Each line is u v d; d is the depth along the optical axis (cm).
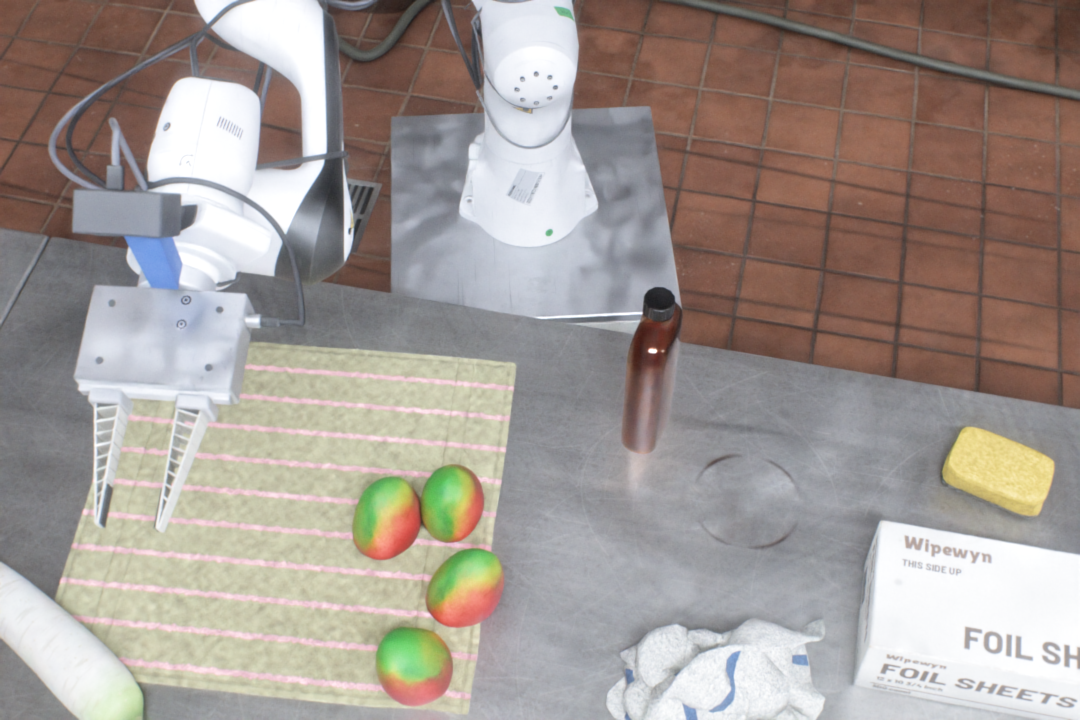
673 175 309.2
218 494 153.4
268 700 139.9
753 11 338.5
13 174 307.2
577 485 155.2
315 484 154.3
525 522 152.4
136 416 159.3
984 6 344.6
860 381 164.0
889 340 283.0
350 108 320.4
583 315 186.8
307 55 131.1
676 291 189.4
